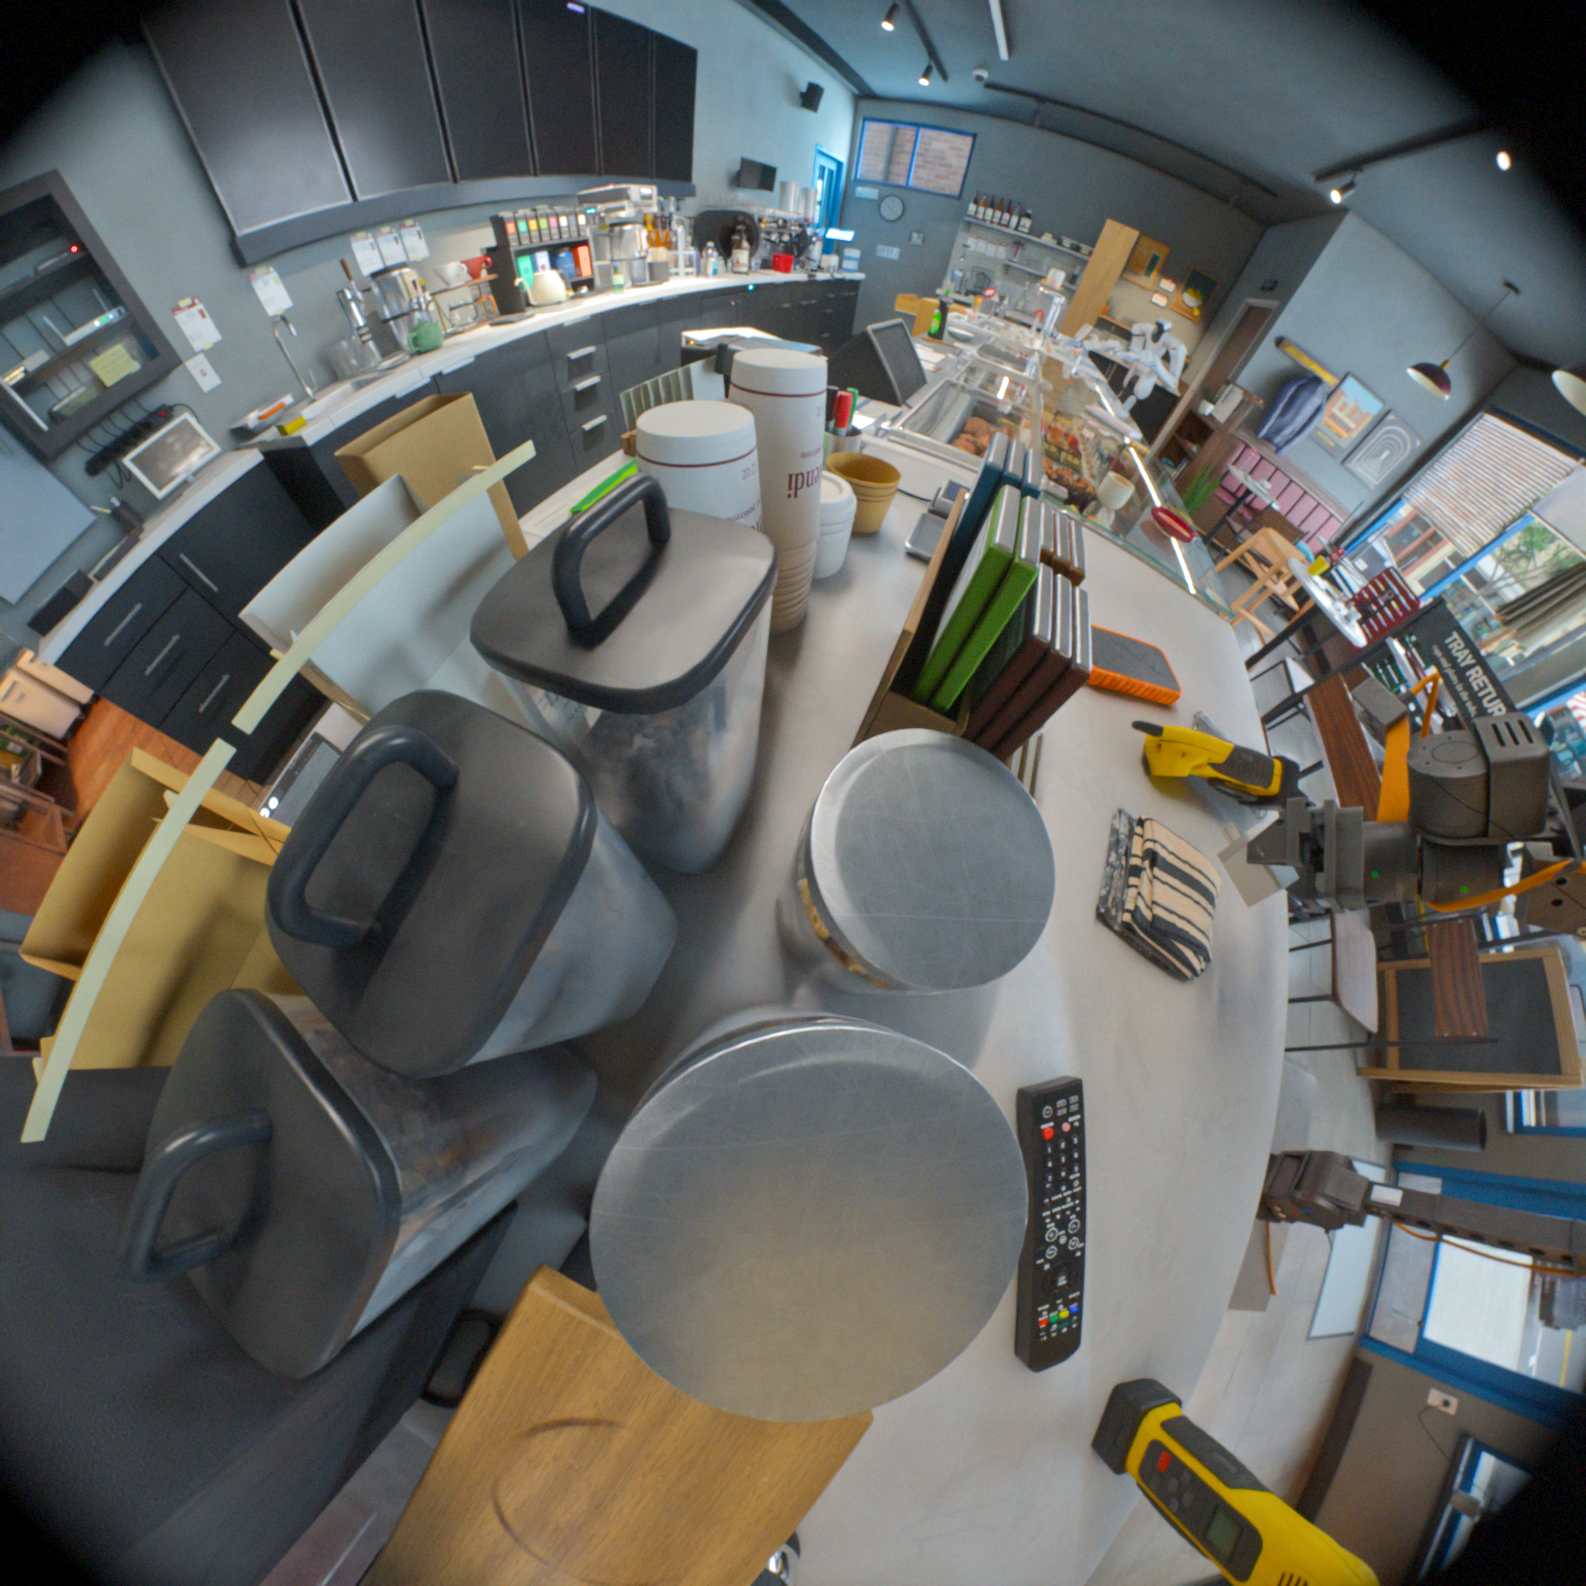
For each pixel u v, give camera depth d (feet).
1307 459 5.335
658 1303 0.260
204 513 1.985
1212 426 5.582
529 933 0.300
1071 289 7.624
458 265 2.556
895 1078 0.353
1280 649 6.760
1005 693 0.649
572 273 3.584
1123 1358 0.507
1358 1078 2.972
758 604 0.447
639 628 0.412
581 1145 0.748
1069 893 1.014
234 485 2.114
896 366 2.724
